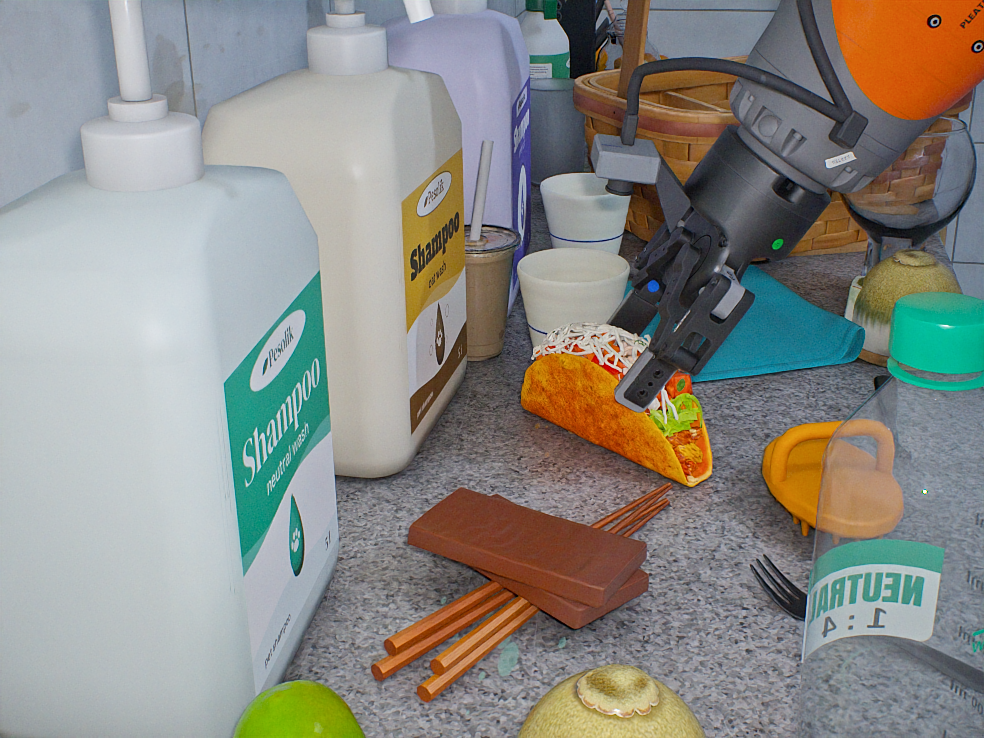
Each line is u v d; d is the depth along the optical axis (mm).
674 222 752
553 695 487
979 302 429
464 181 988
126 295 475
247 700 549
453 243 858
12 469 500
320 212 725
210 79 892
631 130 737
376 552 715
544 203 1100
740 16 2030
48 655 534
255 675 553
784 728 571
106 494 498
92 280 475
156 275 478
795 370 944
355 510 759
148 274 477
